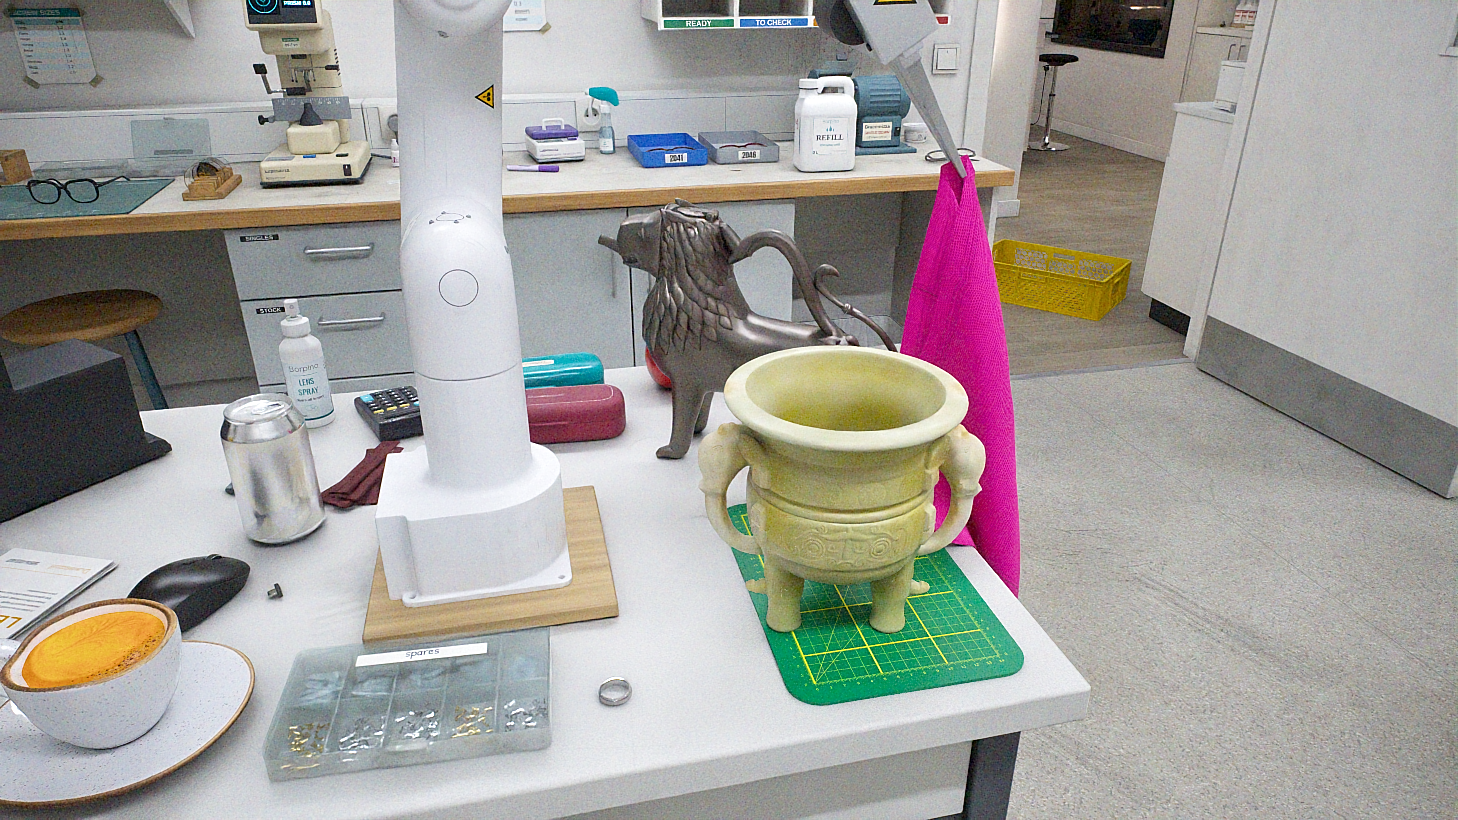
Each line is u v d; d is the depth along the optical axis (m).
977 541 0.890
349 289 2.097
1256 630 2.143
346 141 2.320
